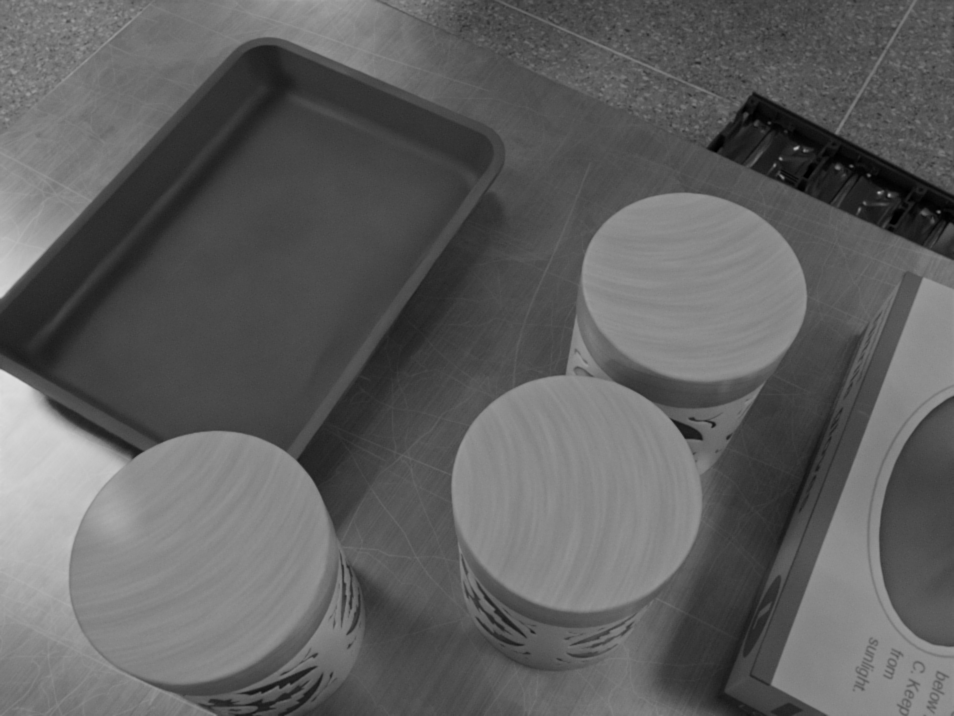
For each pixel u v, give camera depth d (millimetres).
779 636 415
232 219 609
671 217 438
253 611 353
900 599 424
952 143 1765
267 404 545
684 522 368
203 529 369
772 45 1891
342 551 424
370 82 622
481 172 615
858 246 598
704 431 453
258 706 415
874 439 459
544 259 595
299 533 368
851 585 425
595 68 1866
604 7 1947
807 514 454
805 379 553
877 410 466
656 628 485
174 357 561
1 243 605
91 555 364
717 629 485
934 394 470
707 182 623
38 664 480
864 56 1873
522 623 399
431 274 591
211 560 363
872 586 425
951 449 454
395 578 499
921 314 492
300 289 583
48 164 636
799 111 1807
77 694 473
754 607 480
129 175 587
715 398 415
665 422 389
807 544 434
